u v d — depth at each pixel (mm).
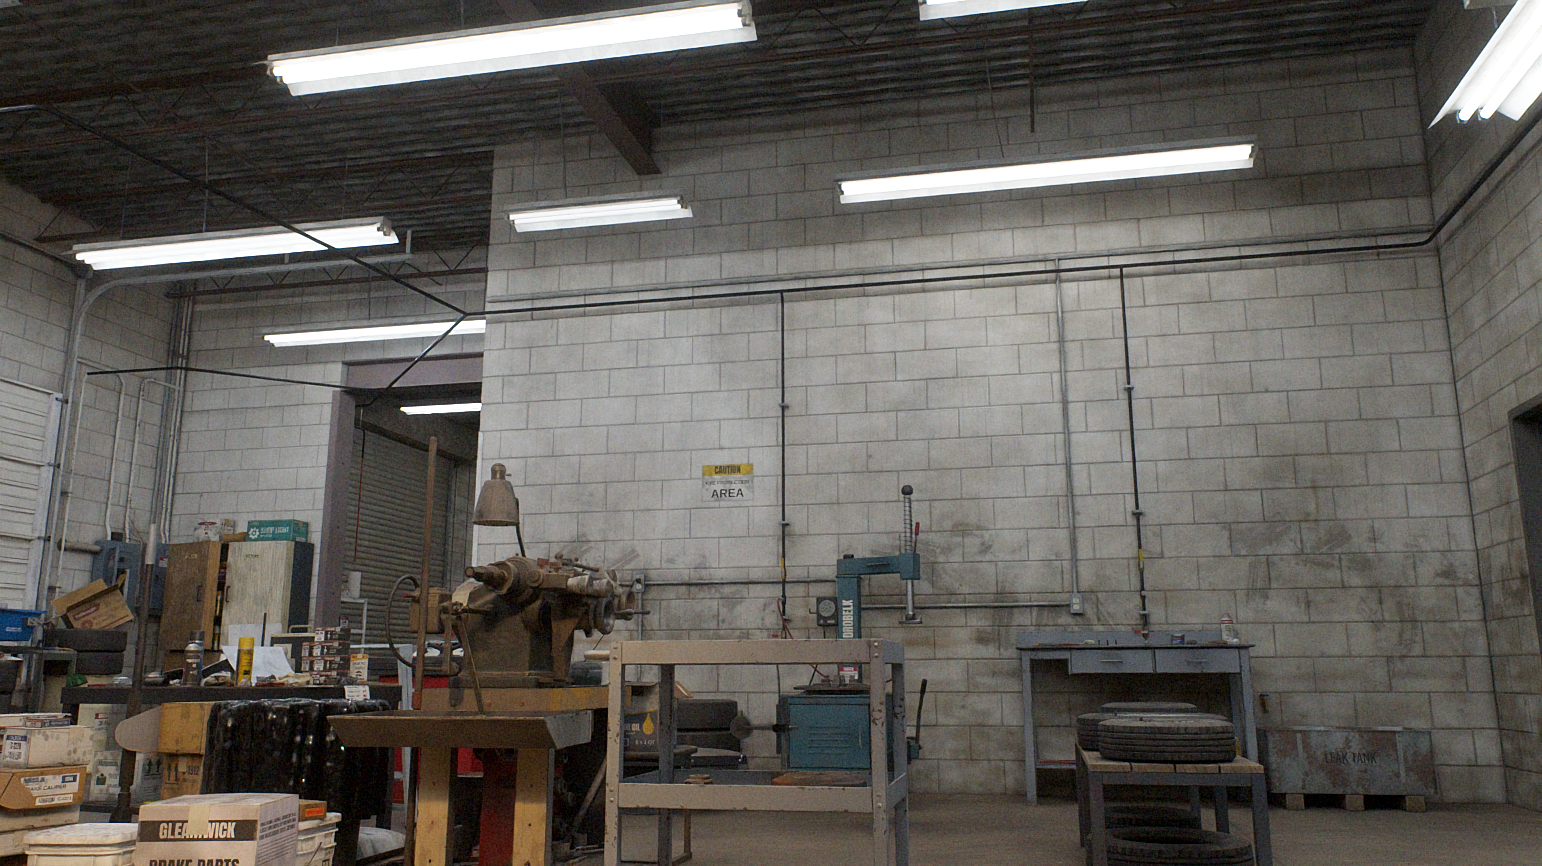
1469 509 6913
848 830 5547
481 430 8410
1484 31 6378
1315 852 4820
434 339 10961
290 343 10457
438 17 7251
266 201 10052
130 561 10517
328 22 7292
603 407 8241
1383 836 5283
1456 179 6893
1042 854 4791
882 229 8066
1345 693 6857
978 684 7310
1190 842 4010
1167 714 4292
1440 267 7786
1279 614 7019
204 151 9018
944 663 7380
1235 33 7443
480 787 4436
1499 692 6631
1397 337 7199
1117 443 7429
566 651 3701
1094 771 3510
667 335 8249
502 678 3694
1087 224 7764
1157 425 7399
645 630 7847
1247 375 7343
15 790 3979
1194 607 7130
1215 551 7171
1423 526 6948
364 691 5394
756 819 5980
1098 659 6618
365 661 5709
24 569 9522
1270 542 7113
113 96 7992
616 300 8390
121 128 8651
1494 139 6313
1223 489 7235
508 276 8623
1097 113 7905
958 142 8077
